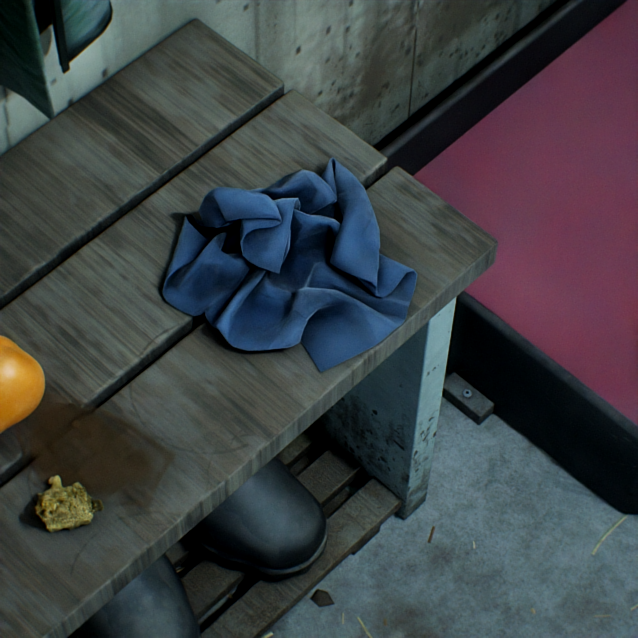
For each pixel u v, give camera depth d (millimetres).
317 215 1294
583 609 1624
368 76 1773
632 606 1626
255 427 1211
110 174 1343
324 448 1711
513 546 1664
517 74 1882
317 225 1290
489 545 1664
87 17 1182
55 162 1349
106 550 1152
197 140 1364
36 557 1148
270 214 1260
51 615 1123
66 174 1342
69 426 1208
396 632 1609
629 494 1648
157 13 1403
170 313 1266
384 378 1497
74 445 1199
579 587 1638
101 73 1396
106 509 1171
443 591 1635
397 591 1634
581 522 1680
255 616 1569
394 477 1623
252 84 1400
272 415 1217
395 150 1764
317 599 1623
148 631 1479
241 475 1203
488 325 1642
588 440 1638
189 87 1397
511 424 1742
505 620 1617
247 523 1540
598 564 1653
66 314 1265
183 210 1323
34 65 1127
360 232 1287
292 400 1224
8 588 1134
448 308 1378
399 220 1319
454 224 1318
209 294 1271
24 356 1177
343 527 1624
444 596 1632
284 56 1611
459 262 1297
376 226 1297
